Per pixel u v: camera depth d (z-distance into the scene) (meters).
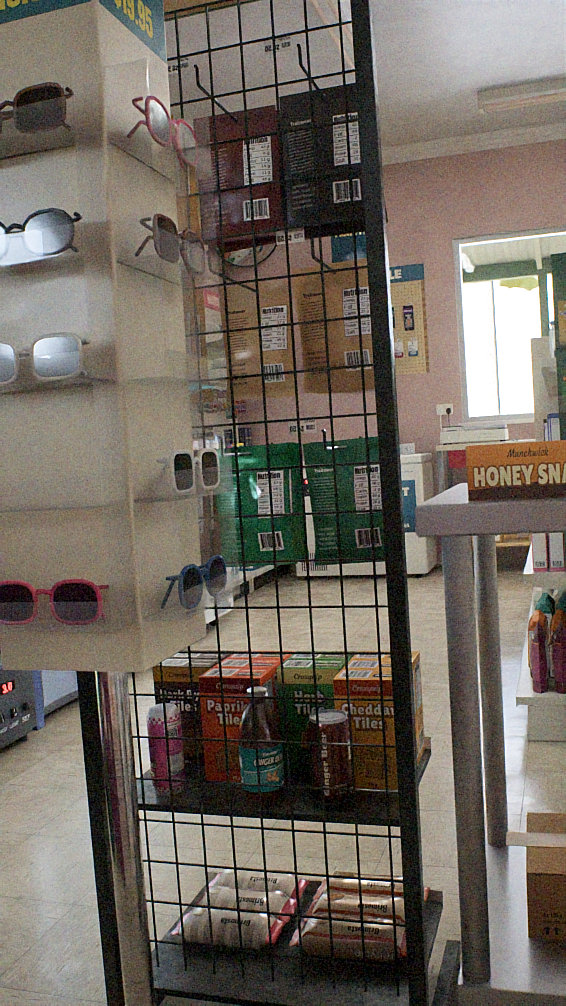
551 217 6.214
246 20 4.365
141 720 3.185
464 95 5.520
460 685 1.126
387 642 4.187
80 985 1.568
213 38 4.537
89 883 1.960
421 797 2.329
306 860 2.011
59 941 1.722
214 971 1.312
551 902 1.237
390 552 1.174
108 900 1.342
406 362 6.574
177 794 1.362
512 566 6.339
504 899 1.362
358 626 4.602
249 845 2.109
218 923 1.452
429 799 2.312
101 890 1.344
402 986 1.317
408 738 1.186
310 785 1.290
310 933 1.399
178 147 0.942
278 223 1.355
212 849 2.099
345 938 1.383
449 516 1.088
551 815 1.425
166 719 1.304
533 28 4.629
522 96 5.423
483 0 4.296
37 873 2.022
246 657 1.516
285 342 1.403
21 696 2.948
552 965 1.177
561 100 5.419
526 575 2.669
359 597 5.475
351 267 1.177
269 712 1.319
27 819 2.341
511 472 1.094
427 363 6.524
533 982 1.143
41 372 0.860
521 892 1.379
